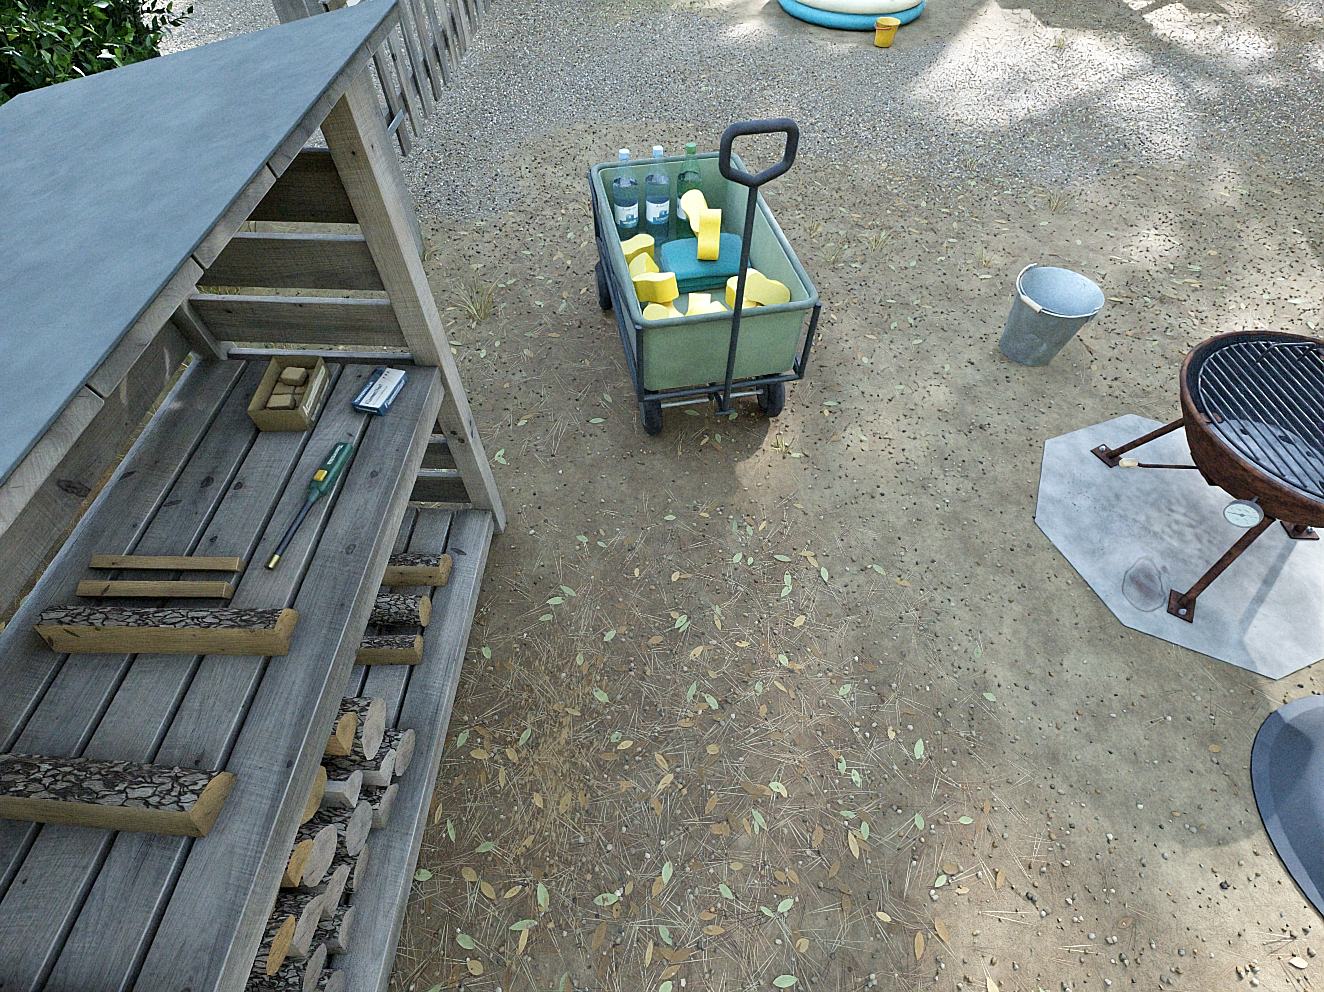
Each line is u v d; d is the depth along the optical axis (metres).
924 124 3.358
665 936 1.265
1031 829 1.382
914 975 1.231
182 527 1.066
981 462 1.990
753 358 1.817
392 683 1.439
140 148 0.709
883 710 1.534
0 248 0.611
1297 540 1.822
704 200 2.074
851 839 1.368
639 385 1.783
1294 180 3.042
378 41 0.831
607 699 1.545
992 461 1.997
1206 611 1.688
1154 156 3.174
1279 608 1.694
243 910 0.748
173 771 0.797
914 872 1.333
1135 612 1.685
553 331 2.360
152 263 0.516
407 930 1.269
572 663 1.599
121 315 0.472
